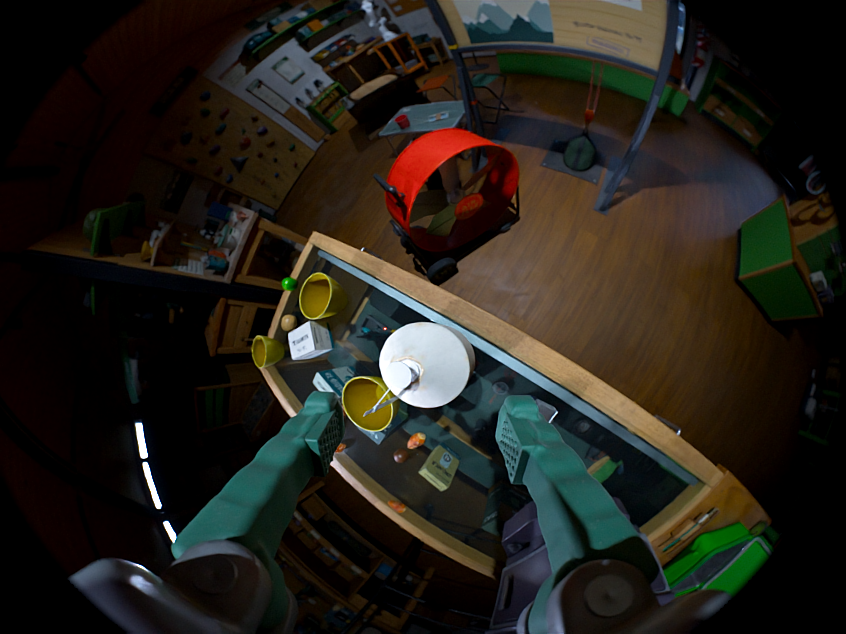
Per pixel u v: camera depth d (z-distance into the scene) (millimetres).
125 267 421
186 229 1418
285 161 2053
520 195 1058
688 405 479
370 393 347
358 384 325
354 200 1723
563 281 945
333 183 1935
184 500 1209
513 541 174
